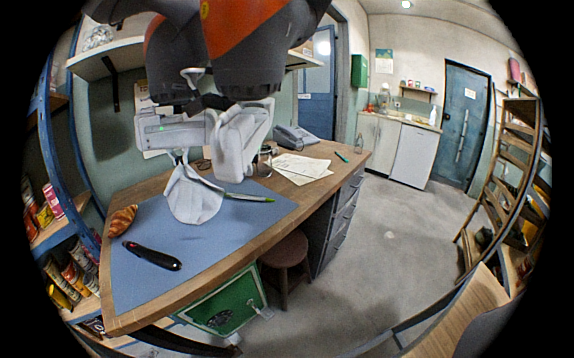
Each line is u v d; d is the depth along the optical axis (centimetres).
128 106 34.1
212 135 16.3
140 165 44.6
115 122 31.8
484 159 108.2
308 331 55.1
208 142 29.8
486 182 54.7
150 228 25.6
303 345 47.7
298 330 55.9
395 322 48.6
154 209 31.6
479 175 120.4
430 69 132.7
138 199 34.9
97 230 30.3
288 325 58.8
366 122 194.3
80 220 15.6
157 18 11.1
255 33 11.6
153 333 12.2
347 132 187.7
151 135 24.2
